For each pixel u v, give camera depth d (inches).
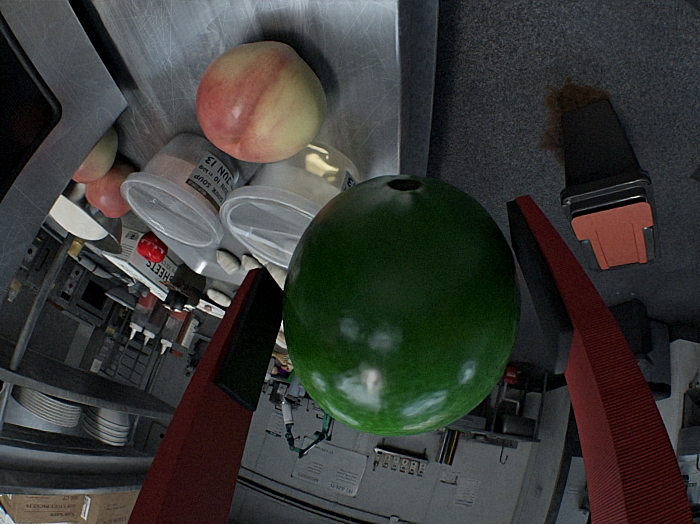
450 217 2.15
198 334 43.08
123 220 23.71
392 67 7.39
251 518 147.91
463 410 2.39
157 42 7.96
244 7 6.62
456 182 58.27
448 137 49.84
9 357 22.74
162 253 23.57
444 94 42.96
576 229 30.52
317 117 7.59
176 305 26.10
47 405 25.74
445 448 144.44
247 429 2.44
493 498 139.88
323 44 7.28
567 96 35.05
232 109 6.38
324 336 2.18
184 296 26.75
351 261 2.11
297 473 158.69
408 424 2.30
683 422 53.52
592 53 28.08
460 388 2.15
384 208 2.21
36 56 5.47
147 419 178.54
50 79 6.30
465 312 2.00
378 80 7.87
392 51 6.97
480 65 36.77
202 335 42.88
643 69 25.71
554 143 42.64
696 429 46.25
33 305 23.01
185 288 26.43
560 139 41.53
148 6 6.70
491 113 42.87
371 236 2.12
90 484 29.89
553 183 49.50
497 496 140.00
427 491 147.41
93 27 7.38
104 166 12.25
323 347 2.20
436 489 147.26
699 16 14.77
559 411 133.23
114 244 21.55
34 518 20.26
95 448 38.05
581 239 31.29
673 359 64.90
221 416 2.23
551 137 41.97
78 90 7.46
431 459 155.30
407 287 1.98
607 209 26.64
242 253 21.53
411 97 34.57
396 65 7.31
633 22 21.55
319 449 164.02
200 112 6.82
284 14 6.67
